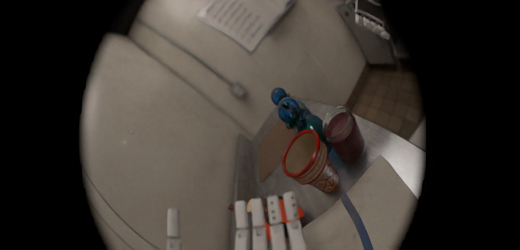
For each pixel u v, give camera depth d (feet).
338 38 2.920
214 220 0.912
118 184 0.457
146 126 1.023
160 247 0.447
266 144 2.051
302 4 2.545
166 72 2.614
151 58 2.510
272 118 2.459
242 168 1.713
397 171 0.314
